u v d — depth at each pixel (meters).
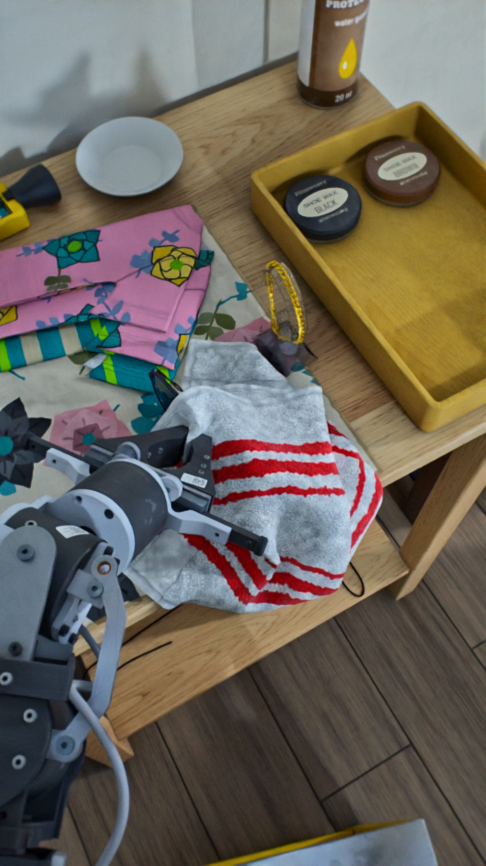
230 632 1.185
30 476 0.623
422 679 1.308
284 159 0.723
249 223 0.747
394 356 0.616
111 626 0.357
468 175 0.735
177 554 0.583
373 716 1.282
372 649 1.333
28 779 0.316
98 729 0.321
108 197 0.768
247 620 1.193
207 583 0.577
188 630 1.188
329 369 0.665
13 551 0.364
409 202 0.734
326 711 1.288
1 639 0.346
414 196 0.728
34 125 0.781
